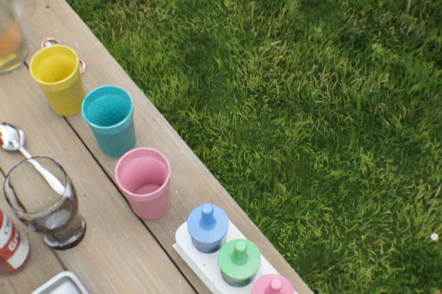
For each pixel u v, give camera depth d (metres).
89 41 1.049
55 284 0.823
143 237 0.875
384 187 1.771
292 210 1.732
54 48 0.915
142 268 0.853
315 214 1.707
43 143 0.948
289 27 1.986
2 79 1.008
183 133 1.847
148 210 0.851
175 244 0.866
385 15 2.069
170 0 2.072
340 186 1.771
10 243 0.775
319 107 1.894
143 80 1.925
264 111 1.887
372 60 1.997
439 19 2.069
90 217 0.889
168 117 1.878
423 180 1.784
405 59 1.968
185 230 0.826
